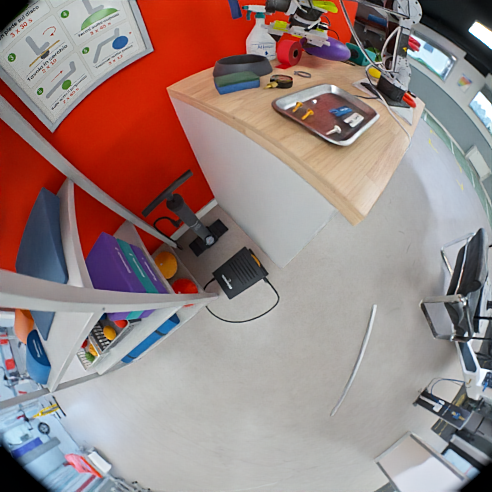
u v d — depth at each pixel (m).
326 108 0.284
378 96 0.307
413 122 0.303
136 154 0.506
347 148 0.253
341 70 0.382
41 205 0.175
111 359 0.488
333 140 0.231
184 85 0.345
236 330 1.016
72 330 0.170
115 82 0.211
